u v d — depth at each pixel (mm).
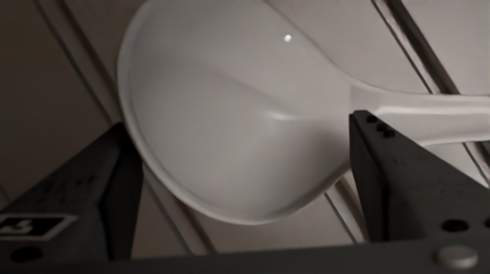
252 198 246
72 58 431
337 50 434
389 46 436
